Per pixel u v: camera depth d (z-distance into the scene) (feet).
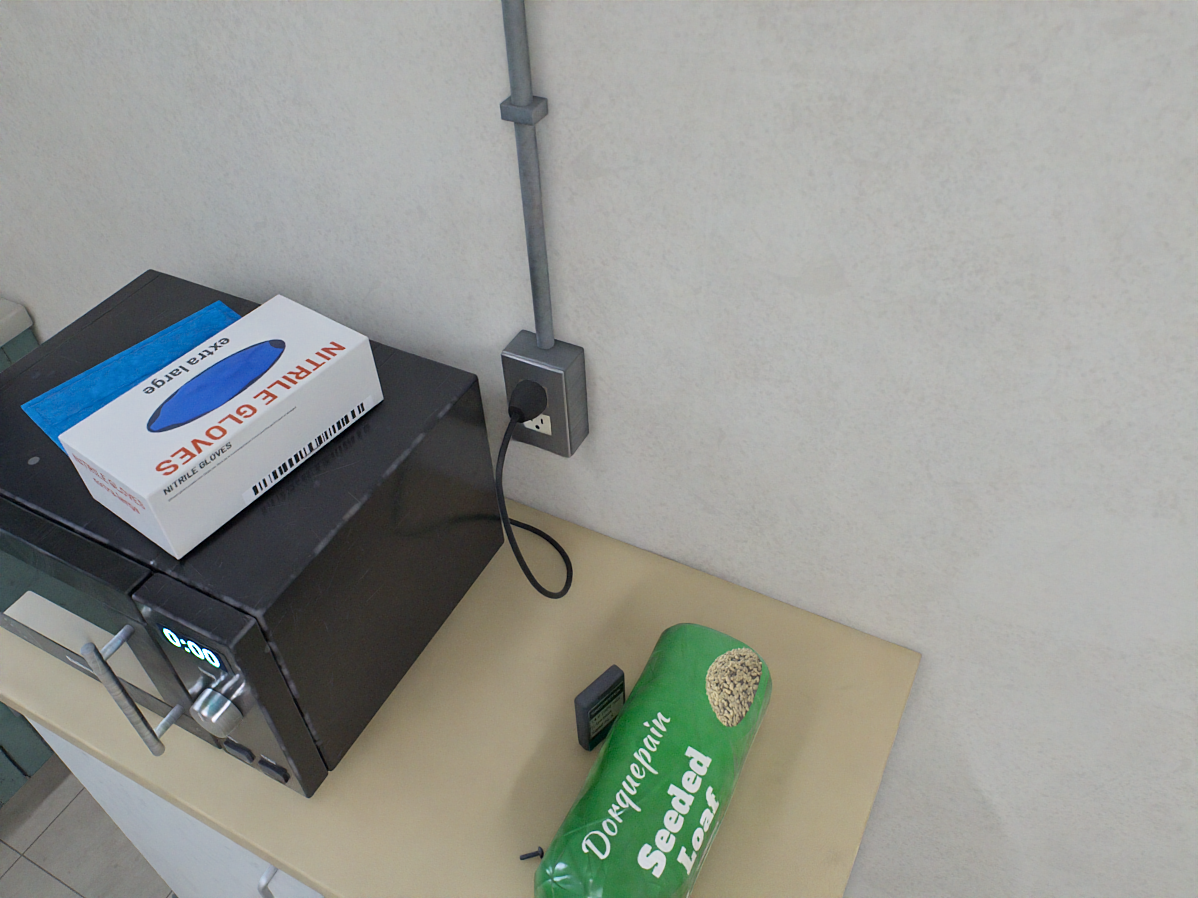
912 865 4.293
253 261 3.782
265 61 3.064
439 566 3.322
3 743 5.710
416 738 3.215
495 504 3.569
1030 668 3.149
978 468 2.739
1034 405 2.524
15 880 5.859
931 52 2.093
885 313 2.563
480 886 2.860
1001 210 2.239
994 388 2.549
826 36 2.179
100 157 3.831
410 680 3.376
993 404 2.582
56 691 3.415
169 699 3.064
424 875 2.891
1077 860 3.686
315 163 3.254
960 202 2.274
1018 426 2.588
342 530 2.738
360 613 2.955
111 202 3.998
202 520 2.655
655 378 3.129
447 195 3.055
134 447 2.609
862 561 3.208
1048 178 2.144
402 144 3.009
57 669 3.481
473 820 3.005
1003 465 2.692
